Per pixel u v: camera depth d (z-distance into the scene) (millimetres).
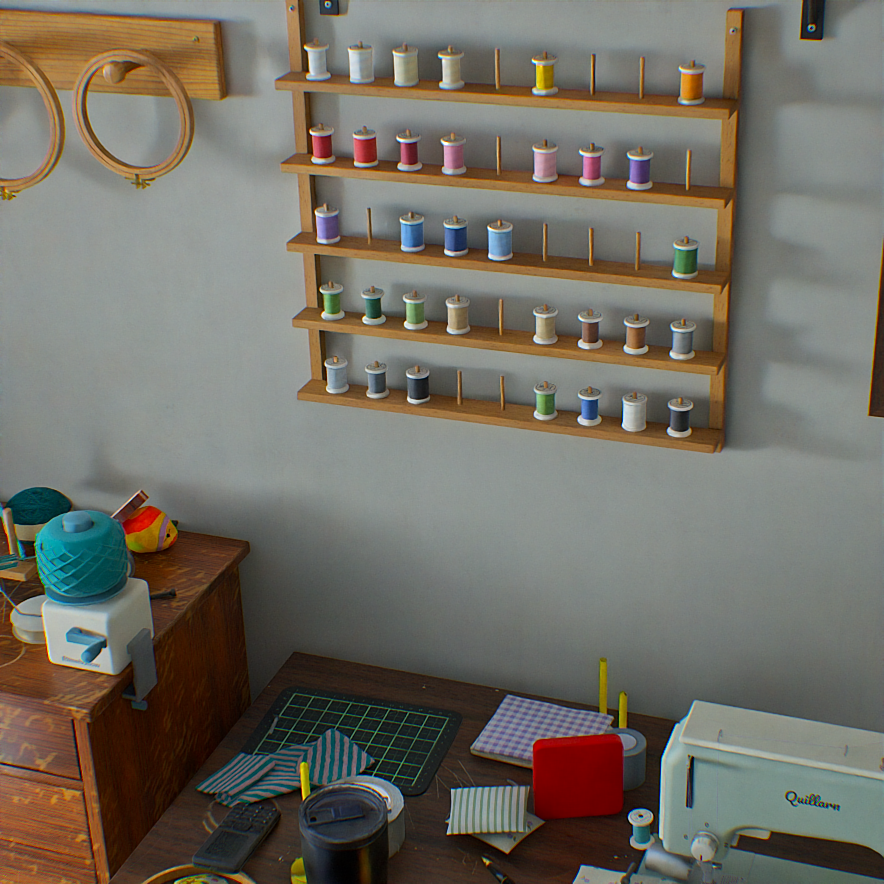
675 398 1961
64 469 2324
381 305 2043
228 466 2225
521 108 1875
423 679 2217
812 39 1731
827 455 1926
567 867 1882
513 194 1922
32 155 2123
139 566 2181
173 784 2161
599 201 1890
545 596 2140
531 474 2071
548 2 1814
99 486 2315
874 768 1653
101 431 2273
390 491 2154
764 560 2011
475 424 2068
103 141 2079
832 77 1745
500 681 2222
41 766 1994
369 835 1678
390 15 1882
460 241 1920
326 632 2287
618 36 1804
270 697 2191
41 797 2017
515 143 1895
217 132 2019
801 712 2084
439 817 1965
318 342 2077
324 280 2055
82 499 2335
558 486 2065
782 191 1814
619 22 1797
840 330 1858
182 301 2139
